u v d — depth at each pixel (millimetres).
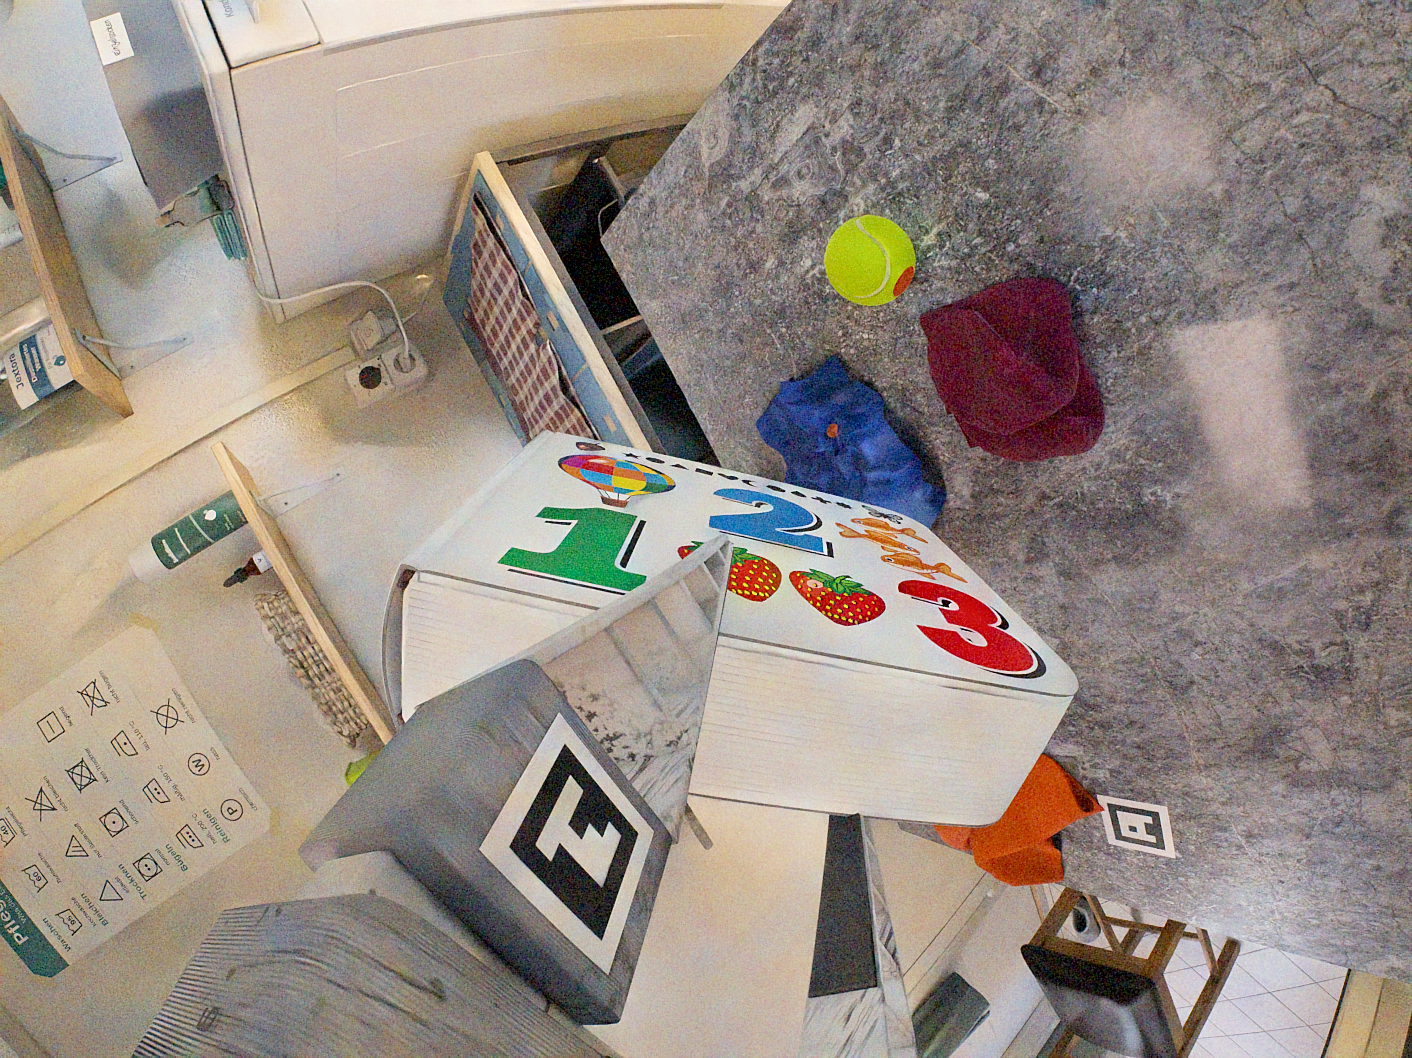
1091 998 1230
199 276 868
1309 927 367
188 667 850
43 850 688
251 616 908
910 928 1373
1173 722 426
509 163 740
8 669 691
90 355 676
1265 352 260
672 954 1045
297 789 923
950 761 143
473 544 138
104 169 763
